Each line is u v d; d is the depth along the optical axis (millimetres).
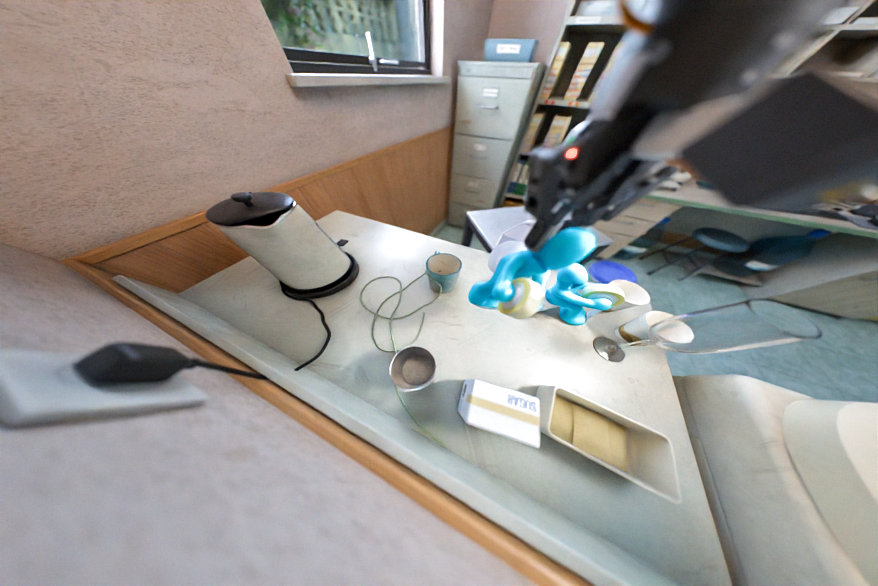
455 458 231
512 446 257
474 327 375
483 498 170
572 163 135
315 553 92
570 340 363
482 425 198
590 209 179
